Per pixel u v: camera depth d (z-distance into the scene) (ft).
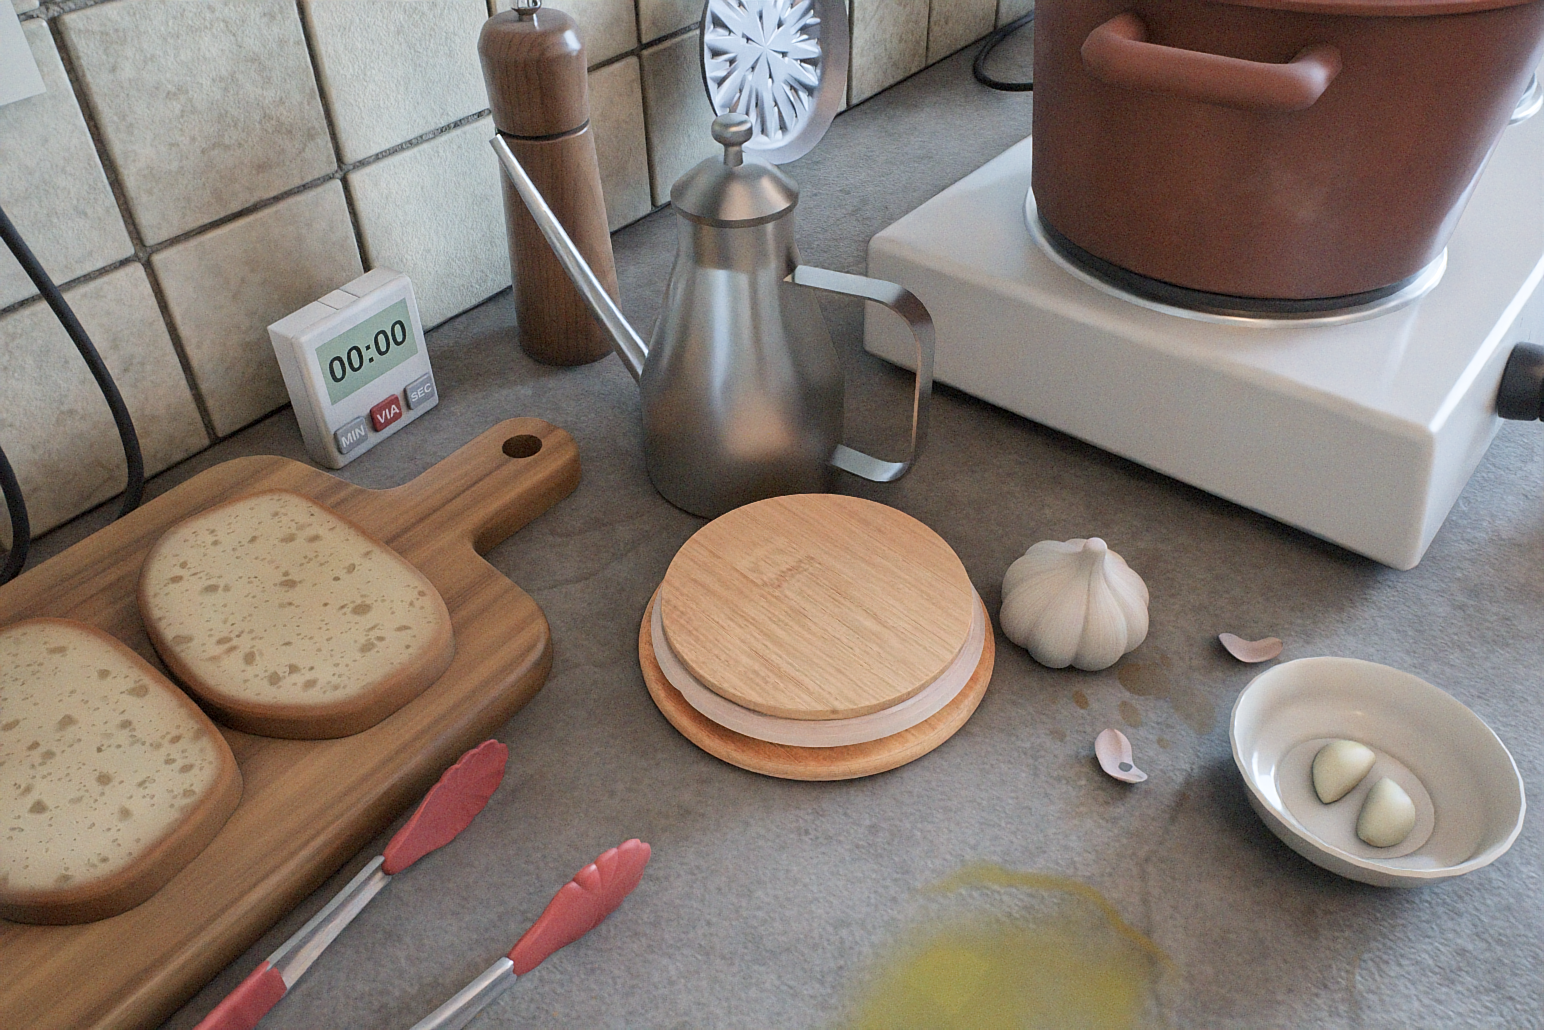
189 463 1.880
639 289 2.266
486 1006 1.166
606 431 1.928
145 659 1.463
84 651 1.410
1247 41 1.431
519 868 1.322
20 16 1.473
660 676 1.489
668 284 1.655
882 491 1.805
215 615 1.454
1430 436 1.497
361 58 1.833
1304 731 1.416
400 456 1.886
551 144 1.835
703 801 1.386
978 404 1.970
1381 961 1.226
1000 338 1.829
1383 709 1.419
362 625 1.445
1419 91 1.445
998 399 1.893
